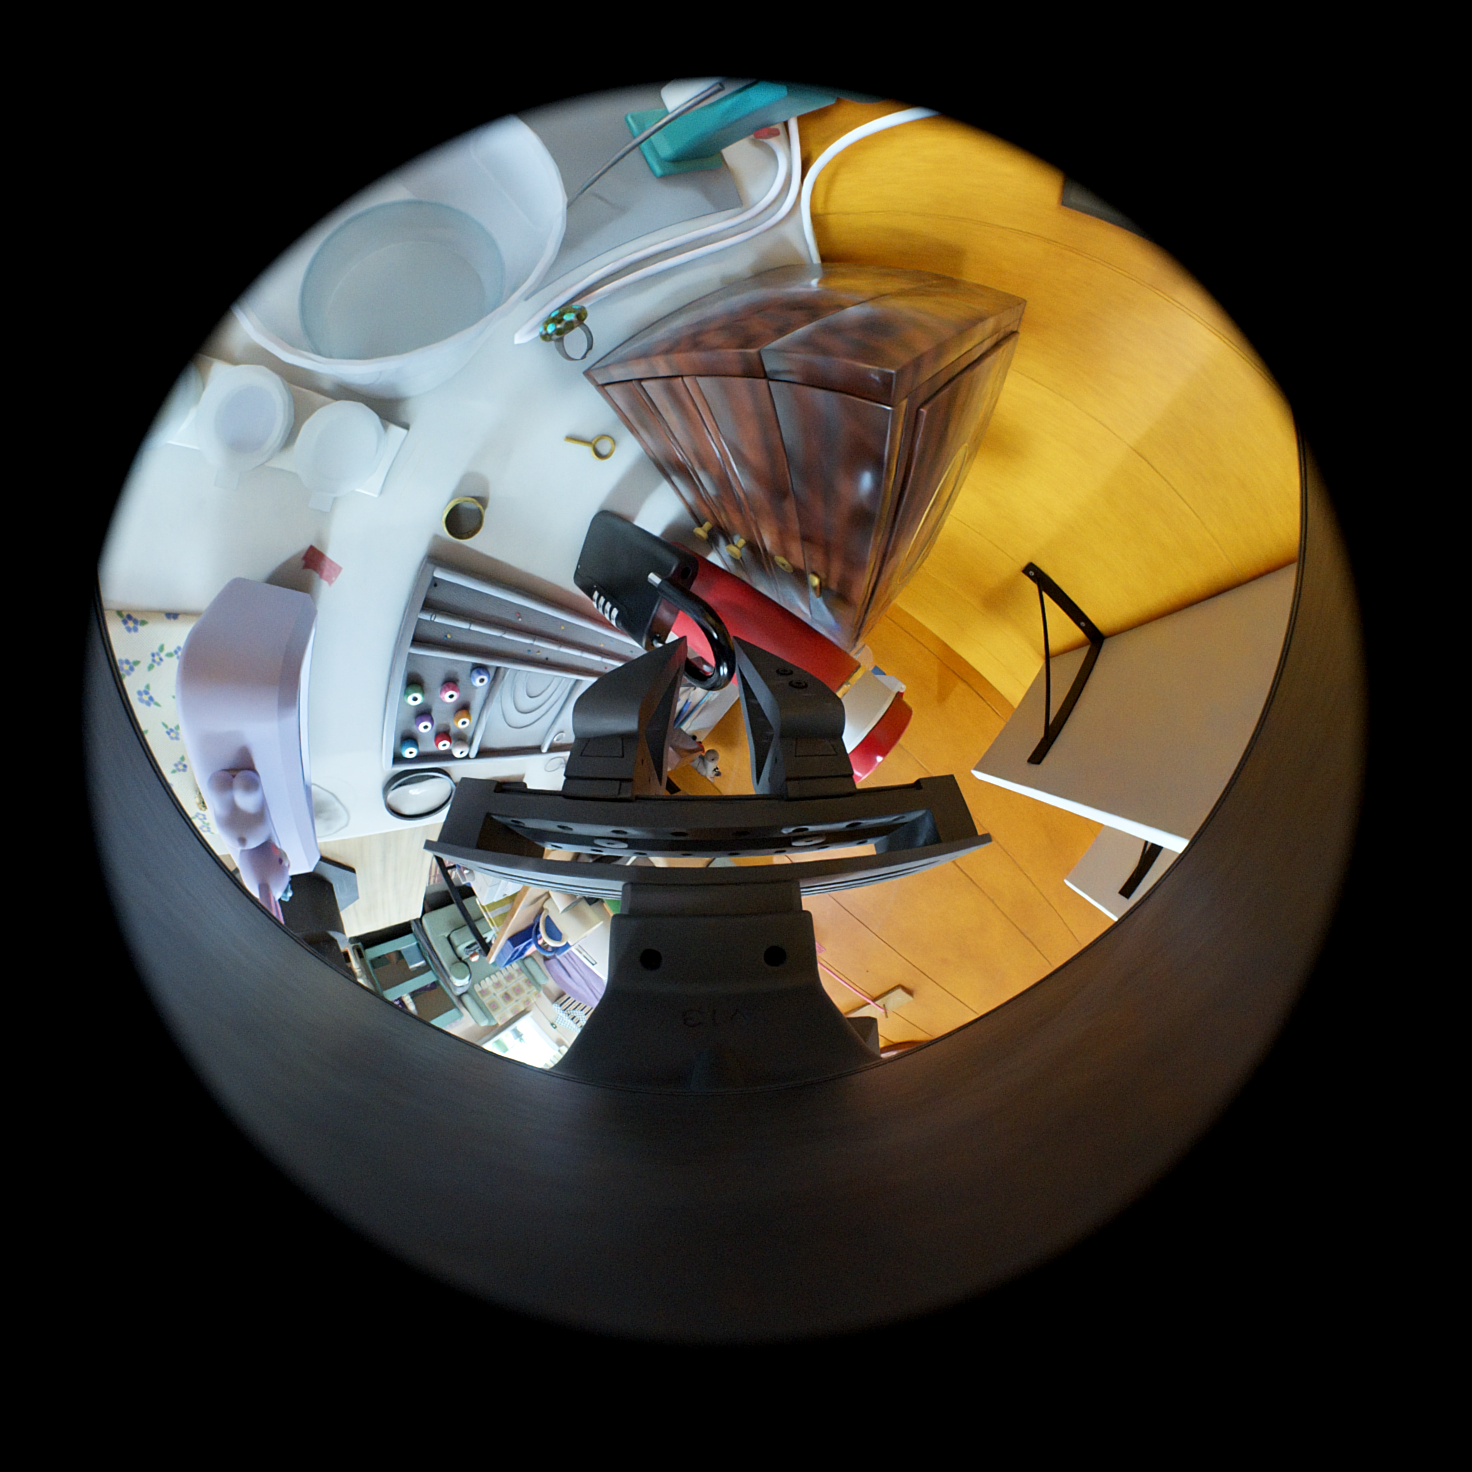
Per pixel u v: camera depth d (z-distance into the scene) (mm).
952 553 292
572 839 79
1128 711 100
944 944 450
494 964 1179
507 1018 1032
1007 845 424
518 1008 1152
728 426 75
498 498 97
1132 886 111
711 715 578
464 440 63
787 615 172
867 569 109
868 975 505
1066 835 362
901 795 68
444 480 69
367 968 587
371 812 121
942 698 500
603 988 1747
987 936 410
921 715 516
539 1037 1115
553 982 1609
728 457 94
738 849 81
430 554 87
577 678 227
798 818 64
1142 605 89
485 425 64
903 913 497
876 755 143
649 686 82
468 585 108
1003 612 294
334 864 132
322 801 79
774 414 59
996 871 427
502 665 159
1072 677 196
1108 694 130
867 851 540
